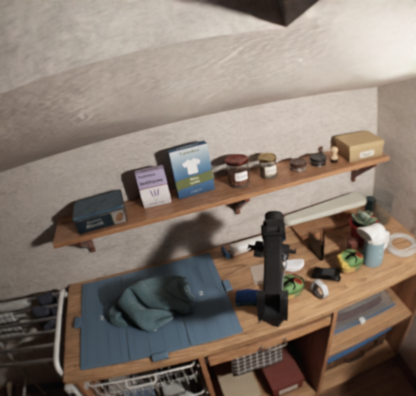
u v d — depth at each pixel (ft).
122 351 3.926
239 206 4.879
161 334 4.097
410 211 4.747
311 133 4.904
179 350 3.861
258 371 6.077
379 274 4.250
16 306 4.745
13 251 4.719
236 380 5.629
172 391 4.954
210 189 4.597
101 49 0.965
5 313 4.514
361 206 5.686
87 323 4.405
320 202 5.552
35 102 1.221
